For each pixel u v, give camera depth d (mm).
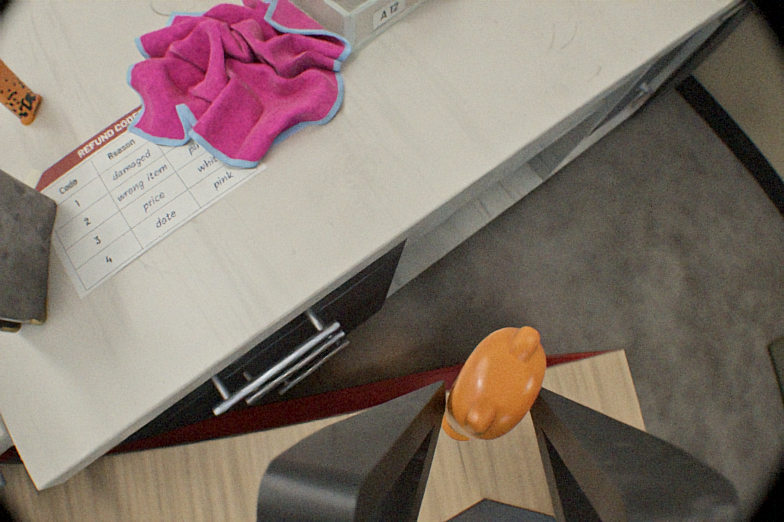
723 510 50
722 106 1444
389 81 410
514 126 403
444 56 423
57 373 315
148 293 338
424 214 372
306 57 383
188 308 337
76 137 376
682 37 468
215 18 383
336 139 388
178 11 426
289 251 355
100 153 371
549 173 1237
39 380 312
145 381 319
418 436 102
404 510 97
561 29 445
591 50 439
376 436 86
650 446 72
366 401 1049
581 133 1030
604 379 469
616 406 461
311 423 440
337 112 397
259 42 355
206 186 367
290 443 433
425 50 424
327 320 657
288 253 355
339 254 357
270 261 352
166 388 318
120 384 316
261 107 385
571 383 466
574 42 441
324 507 65
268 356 580
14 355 316
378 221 367
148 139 374
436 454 438
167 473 416
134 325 330
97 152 372
